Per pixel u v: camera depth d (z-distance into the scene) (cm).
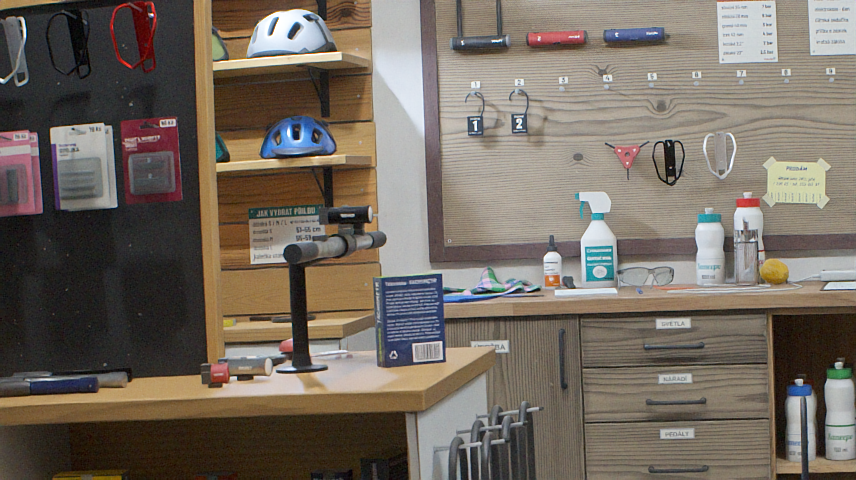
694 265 489.2
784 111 478.3
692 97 480.0
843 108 476.7
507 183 488.2
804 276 486.9
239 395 280.6
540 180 487.2
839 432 453.7
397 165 492.4
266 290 499.1
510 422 309.6
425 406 278.6
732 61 477.3
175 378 312.0
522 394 449.2
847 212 480.9
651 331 443.9
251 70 471.0
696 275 489.6
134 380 312.3
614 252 482.1
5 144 303.2
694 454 447.5
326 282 497.2
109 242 312.8
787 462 454.9
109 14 306.5
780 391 491.2
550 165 486.4
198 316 313.3
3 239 314.6
